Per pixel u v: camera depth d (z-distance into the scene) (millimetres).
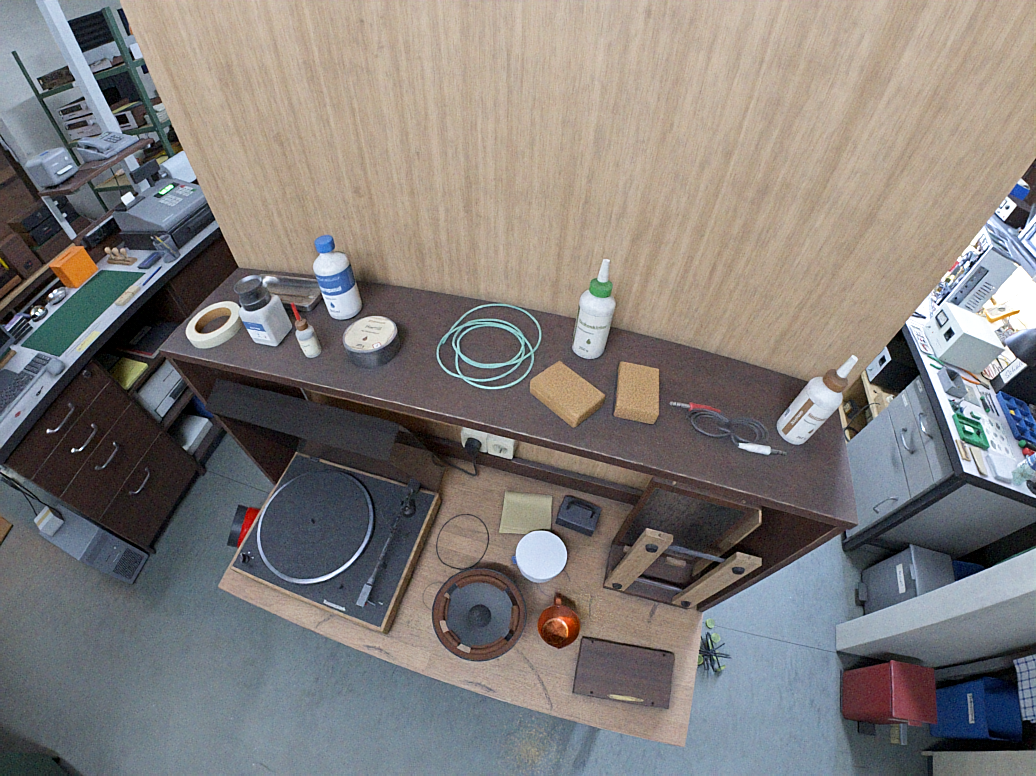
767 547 705
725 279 544
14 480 1334
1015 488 1110
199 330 680
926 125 294
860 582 1702
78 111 1859
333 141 524
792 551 617
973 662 1301
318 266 599
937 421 1348
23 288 2199
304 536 961
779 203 431
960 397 1329
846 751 1365
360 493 1022
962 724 1208
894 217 384
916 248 398
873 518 1639
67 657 1507
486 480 1145
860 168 360
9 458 1047
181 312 1649
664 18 314
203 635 1619
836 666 1552
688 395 602
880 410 1773
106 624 1607
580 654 896
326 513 993
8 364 1212
